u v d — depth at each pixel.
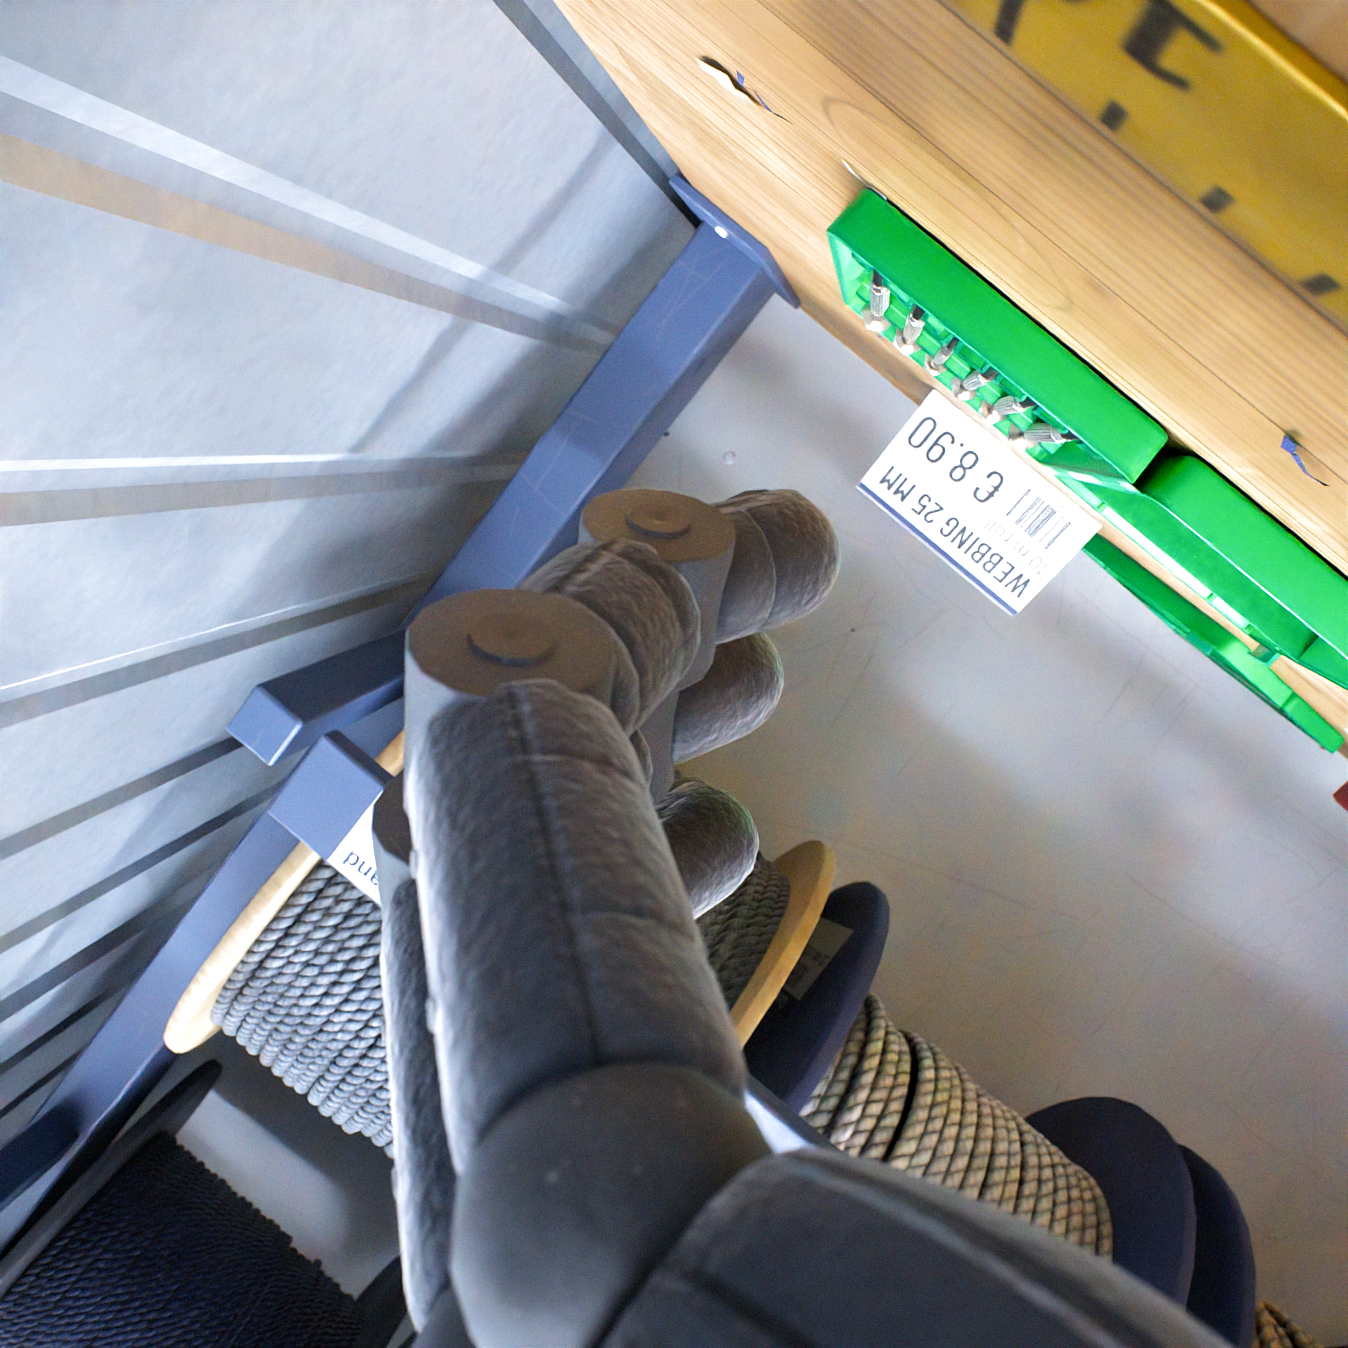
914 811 0.812
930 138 0.141
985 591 0.530
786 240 0.401
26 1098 0.784
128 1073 0.699
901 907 0.827
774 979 0.559
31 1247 0.662
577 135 0.424
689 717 0.137
